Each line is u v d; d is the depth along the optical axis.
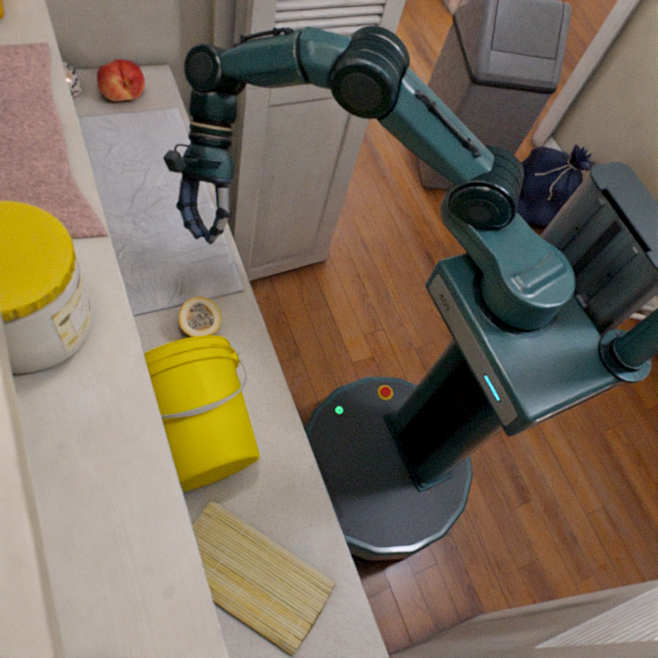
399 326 2.319
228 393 0.950
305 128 1.657
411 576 1.880
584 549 2.089
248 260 2.087
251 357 1.143
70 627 0.488
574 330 0.962
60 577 0.502
